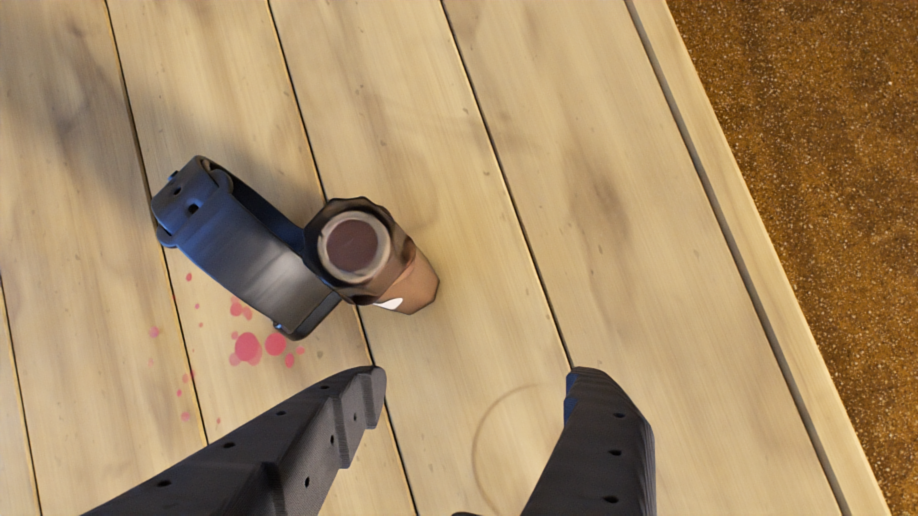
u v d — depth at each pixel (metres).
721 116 1.008
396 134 0.247
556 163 0.239
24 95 0.268
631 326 0.225
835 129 0.985
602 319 0.227
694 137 0.235
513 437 0.222
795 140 0.989
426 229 0.239
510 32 0.250
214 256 0.172
